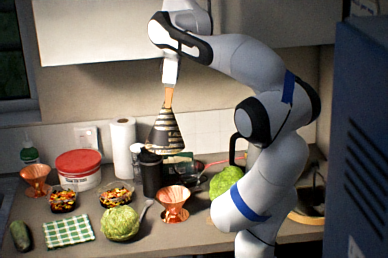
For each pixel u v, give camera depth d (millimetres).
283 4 1957
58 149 2379
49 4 1854
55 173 2370
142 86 2325
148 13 1908
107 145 2401
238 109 1372
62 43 1909
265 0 1943
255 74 1378
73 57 1933
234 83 2373
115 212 1920
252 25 1972
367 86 784
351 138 857
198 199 2152
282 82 1401
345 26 854
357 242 873
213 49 1460
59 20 1878
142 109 2364
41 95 2283
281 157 1385
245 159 2416
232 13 1946
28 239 1897
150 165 2100
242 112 1356
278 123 1358
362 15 1909
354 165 857
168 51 1727
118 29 1916
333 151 942
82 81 2283
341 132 898
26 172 2237
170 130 1860
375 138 774
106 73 2283
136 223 1919
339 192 931
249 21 1965
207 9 1929
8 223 2056
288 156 1380
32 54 2214
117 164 2287
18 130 2323
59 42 1907
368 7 1857
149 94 2342
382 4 1759
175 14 1588
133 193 2207
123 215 1900
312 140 2522
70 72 2262
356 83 821
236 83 2374
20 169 2391
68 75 2266
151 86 2330
